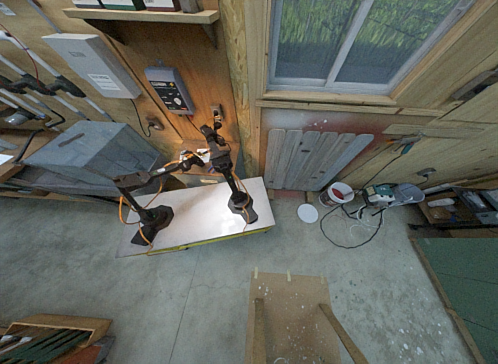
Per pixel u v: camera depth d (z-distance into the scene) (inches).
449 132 34.60
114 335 42.80
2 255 54.11
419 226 60.70
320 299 48.64
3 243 56.48
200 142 43.20
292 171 54.48
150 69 24.23
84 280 50.27
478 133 34.98
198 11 17.07
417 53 23.39
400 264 55.25
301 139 39.31
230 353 41.24
